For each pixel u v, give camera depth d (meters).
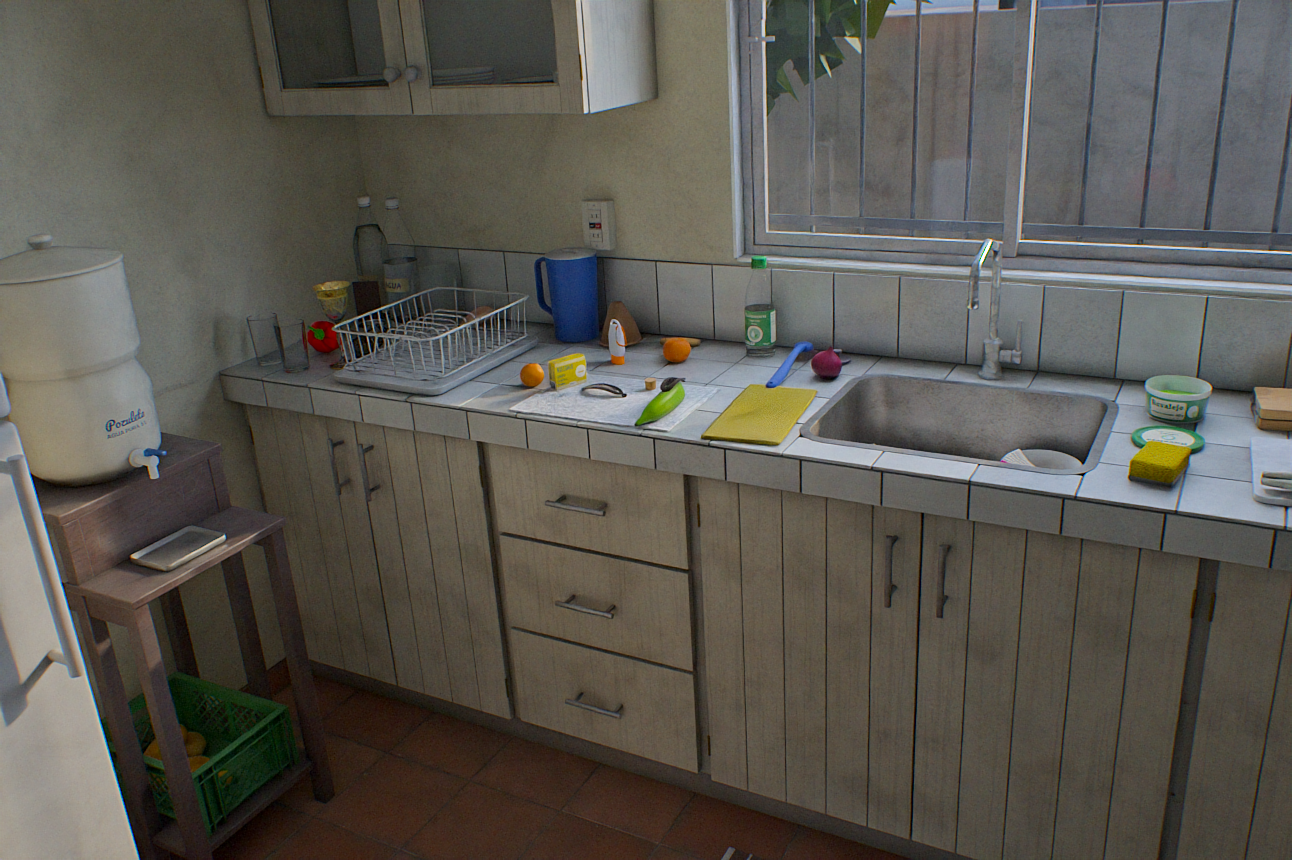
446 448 2.440
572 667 2.487
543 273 2.836
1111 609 1.834
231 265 2.671
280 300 2.820
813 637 2.142
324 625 2.868
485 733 2.761
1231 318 2.107
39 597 1.594
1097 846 2.003
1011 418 2.241
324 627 2.871
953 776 2.099
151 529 2.210
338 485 2.591
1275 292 2.068
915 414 2.336
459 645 2.643
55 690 1.635
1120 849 1.982
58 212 2.271
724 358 2.531
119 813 1.761
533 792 2.544
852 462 1.940
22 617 1.575
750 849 2.335
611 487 2.252
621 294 2.746
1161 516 1.712
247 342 2.744
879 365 2.420
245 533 2.250
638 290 2.718
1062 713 1.944
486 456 2.415
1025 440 2.240
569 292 2.664
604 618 2.388
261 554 2.873
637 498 2.230
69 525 2.049
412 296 2.728
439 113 2.439
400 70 2.449
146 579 2.088
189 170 2.534
